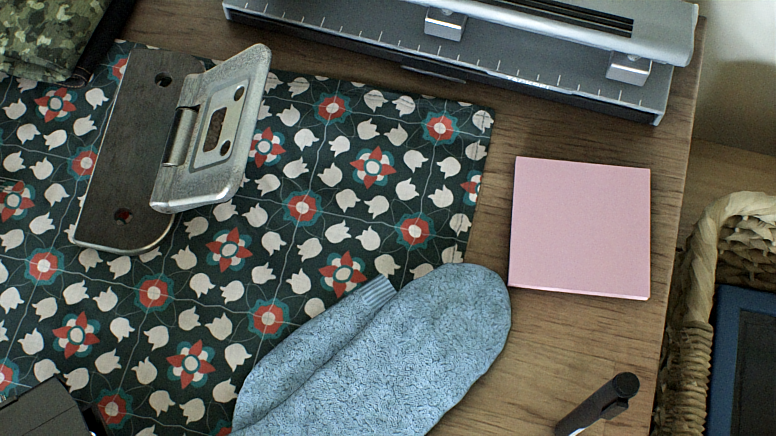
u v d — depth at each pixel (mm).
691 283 523
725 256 601
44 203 500
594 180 497
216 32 542
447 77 516
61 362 467
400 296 465
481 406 458
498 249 490
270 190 502
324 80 528
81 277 484
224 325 473
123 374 464
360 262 486
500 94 525
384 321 459
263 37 540
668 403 531
